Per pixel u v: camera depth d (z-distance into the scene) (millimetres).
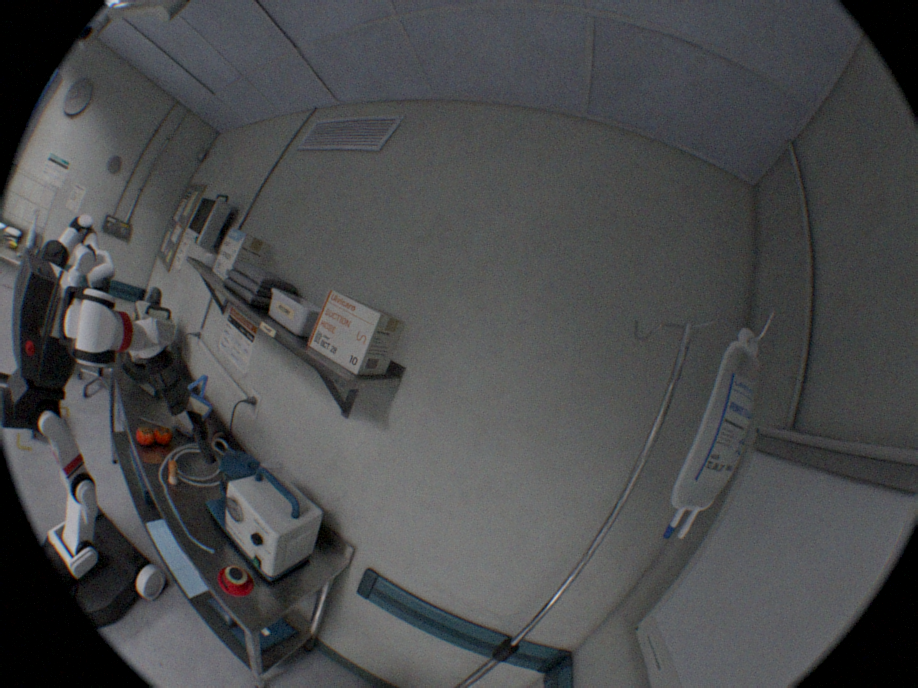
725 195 618
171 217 1540
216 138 1620
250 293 694
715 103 449
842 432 160
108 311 215
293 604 390
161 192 1342
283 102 1133
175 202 1522
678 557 414
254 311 644
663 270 638
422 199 837
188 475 551
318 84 956
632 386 610
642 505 543
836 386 204
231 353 943
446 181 831
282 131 1200
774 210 477
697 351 582
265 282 705
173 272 1300
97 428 671
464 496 649
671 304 619
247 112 1270
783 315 407
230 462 557
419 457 694
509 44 589
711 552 280
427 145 883
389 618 603
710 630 149
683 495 219
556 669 407
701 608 204
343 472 734
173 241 1382
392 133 941
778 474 233
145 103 756
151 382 768
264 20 508
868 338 144
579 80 633
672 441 558
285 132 1184
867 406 120
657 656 188
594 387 632
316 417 787
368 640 590
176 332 1143
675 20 295
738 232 593
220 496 582
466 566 605
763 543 185
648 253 654
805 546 107
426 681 502
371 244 849
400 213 846
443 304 755
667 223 654
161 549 440
